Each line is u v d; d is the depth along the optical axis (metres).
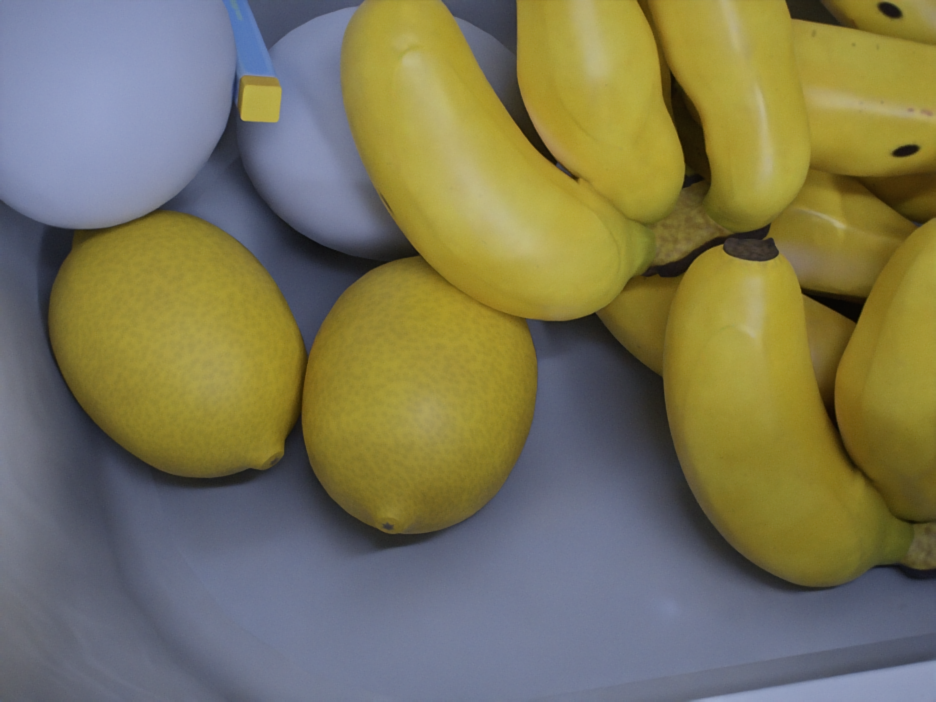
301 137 0.512
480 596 0.508
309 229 0.529
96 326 0.492
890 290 0.459
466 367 0.481
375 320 0.487
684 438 0.481
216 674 0.494
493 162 0.470
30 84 0.470
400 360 0.480
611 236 0.483
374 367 0.480
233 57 0.503
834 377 0.501
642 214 0.496
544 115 0.481
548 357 0.541
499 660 0.500
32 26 0.473
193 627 0.502
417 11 0.467
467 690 0.497
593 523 0.518
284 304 0.508
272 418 0.497
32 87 0.470
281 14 0.571
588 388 0.536
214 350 0.487
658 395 0.535
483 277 0.478
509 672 0.499
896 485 0.485
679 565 0.512
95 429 0.525
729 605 0.507
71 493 0.501
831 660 0.498
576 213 0.478
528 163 0.475
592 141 0.479
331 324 0.497
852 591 0.508
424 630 0.504
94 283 0.494
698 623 0.505
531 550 0.514
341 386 0.483
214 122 0.495
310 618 0.506
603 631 0.504
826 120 0.499
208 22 0.492
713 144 0.489
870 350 0.467
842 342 0.502
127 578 0.506
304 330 0.545
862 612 0.506
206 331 0.488
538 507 0.520
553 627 0.504
